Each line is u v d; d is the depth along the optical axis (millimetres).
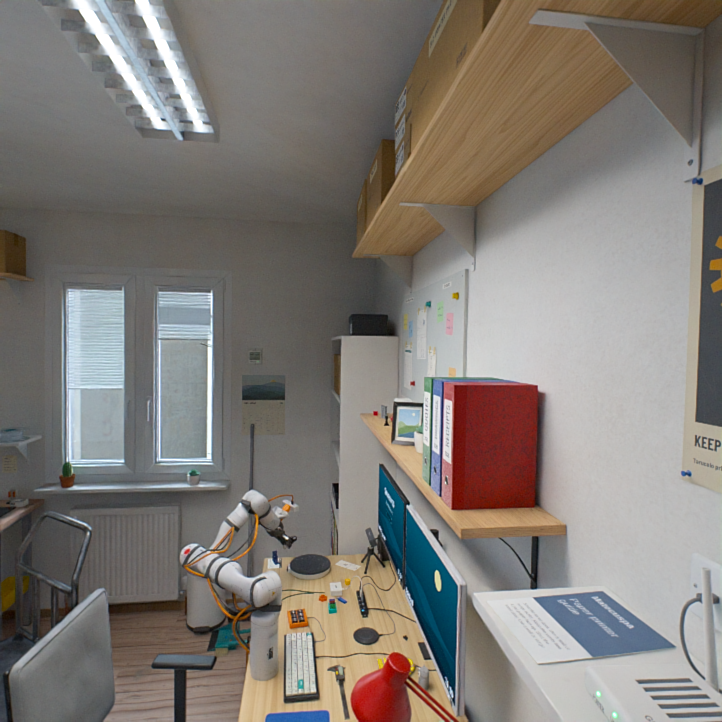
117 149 2046
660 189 692
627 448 755
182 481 3152
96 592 1604
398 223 1629
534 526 911
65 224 3029
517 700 1119
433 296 1821
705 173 613
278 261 3212
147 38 1191
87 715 1483
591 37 640
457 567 1548
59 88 1558
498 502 1001
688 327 639
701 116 620
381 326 2521
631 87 756
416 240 1886
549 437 990
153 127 1691
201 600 2939
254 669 1525
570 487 912
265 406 3232
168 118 1614
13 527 3049
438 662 1242
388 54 1347
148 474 3148
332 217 3083
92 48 1256
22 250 2953
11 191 2650
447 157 1053
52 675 1348
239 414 3212
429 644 1328
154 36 1193
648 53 619
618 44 613
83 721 1464
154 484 3076
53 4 1081
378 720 932
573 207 913
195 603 2943
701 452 615
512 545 1155
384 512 2042
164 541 3060
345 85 1512
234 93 1571
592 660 608
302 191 2568
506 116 862
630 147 757
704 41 620
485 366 1336
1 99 1635
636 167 743
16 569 2376
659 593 685
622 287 772
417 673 1566
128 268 3088
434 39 912
